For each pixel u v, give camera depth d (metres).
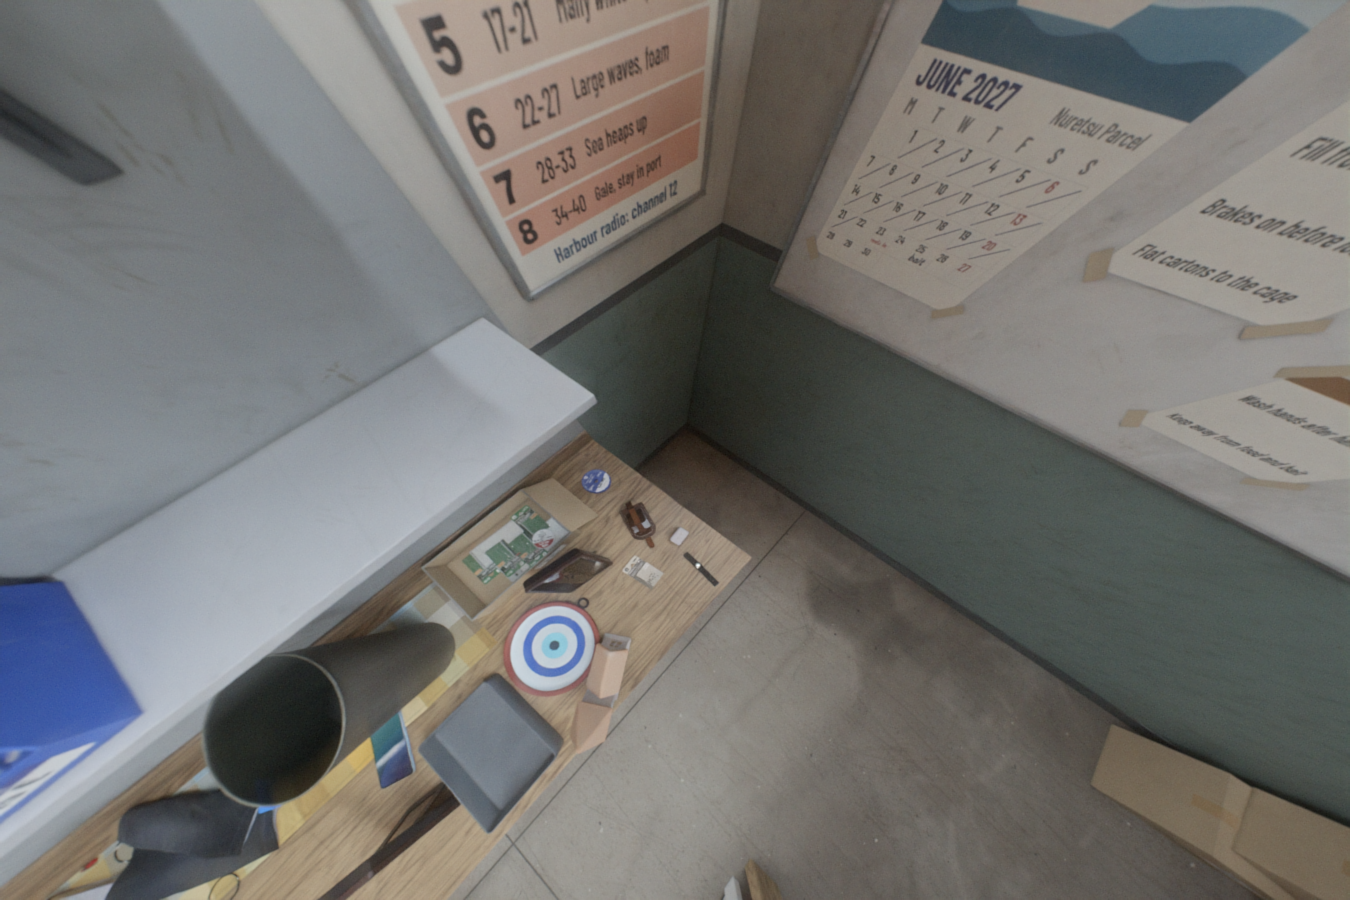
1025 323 0.469
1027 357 0.502
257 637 0.271
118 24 0.157
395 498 0.318
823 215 0.522
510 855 1.202
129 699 0.251
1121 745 1.295
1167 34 0.259
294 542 0.301
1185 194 0.309
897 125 0.391
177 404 0.269
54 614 0.266
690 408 1.601
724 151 0.518
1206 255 0.329
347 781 0.655
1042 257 0.404
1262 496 0.457
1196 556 0.594
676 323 0.837
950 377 0.601
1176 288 0.357
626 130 0.374
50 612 0.266
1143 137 0.299
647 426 1.321
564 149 0.342
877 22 0.337
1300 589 0.529
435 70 0.240
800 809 1.253
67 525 0.275
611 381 0.813
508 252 0.373
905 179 0.425
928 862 1.196
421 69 0.235
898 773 1.295
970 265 0.454
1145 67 0.274
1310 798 0.972
